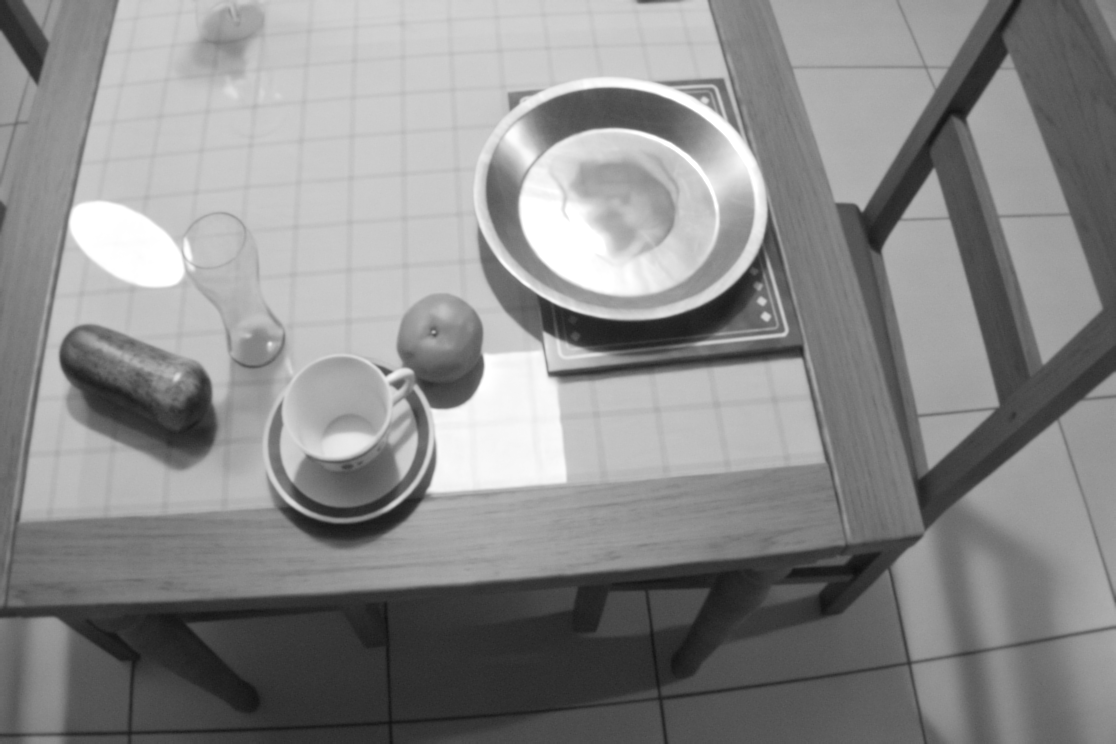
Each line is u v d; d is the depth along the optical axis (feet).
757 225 2.674
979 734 4.470
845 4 6.891
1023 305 2.987
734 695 4.566
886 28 6.788
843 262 2.758
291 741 4.402
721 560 2.338
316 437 2.401
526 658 4.632
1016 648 4.676
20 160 2.877
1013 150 6.273
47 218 2.770
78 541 2.304
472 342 2.460
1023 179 6.152
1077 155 2.634
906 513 2.400
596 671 4.610
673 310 2.534
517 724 4.482
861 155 6.182
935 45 6.729
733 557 2.341
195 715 4.436
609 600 4.778
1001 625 4.733
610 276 2.689
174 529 2.331
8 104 6.258
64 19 3.186
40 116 2.966
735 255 2.644
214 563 2.294
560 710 4.521
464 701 4.525
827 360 2.604
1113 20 7.006
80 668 4.511
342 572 2.297
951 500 3.406
